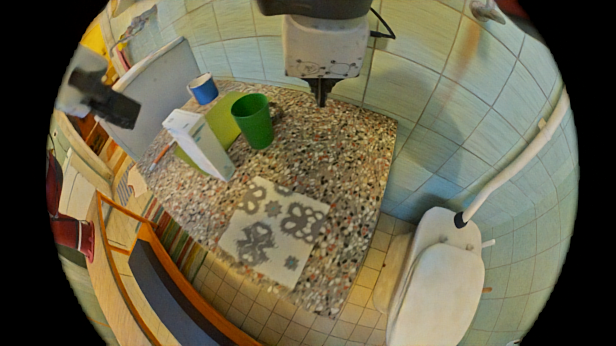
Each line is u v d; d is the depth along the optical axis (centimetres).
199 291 64.6
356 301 65.1
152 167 32.9
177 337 30.6
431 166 45.5
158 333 38.9
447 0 10.1
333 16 9.2
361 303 64.3
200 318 43.2
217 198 29.4
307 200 29.1
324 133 36.6
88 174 51.5
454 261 33.4
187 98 53.0
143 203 89.4
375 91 35.8
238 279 70.6
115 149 126.9
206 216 27.6
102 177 81.9
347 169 32.1
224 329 45.0
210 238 25.6
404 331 25.7
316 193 29.8
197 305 49.2
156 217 84.2
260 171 32.2
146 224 68.5
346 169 32.1
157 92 38.3
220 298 64.2
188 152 25.8
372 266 73.7
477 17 8.3
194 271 69.8
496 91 16.9
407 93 31.9
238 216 27.7
